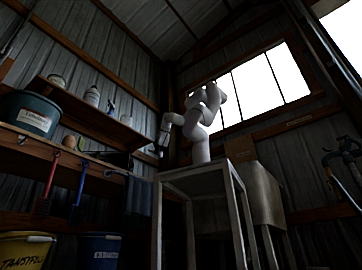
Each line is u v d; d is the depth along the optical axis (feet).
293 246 4.784
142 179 4.014
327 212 4.550
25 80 4.844
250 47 8.240
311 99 5.781
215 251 5.848
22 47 5.088
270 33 7.905
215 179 3.325
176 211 6.077
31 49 5.241
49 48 5.750
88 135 5.656
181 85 9.879
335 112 5.304
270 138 6.255
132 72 8.543
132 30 9.405
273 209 3.912
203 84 8.960
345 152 3.874
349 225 4.363
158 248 2.603
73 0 7.225
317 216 4.631
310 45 6.024
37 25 5.523
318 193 4.914
